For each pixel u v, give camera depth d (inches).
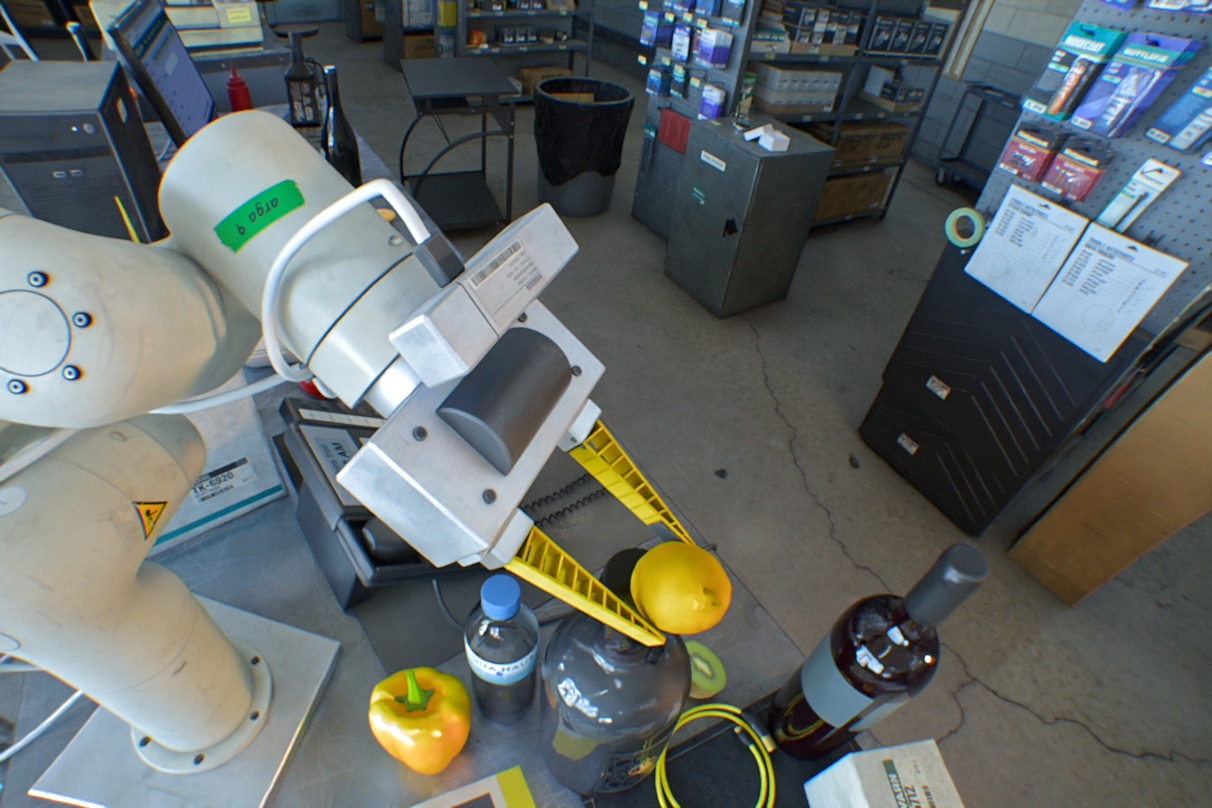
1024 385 65.06
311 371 10.97
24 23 227.01
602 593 11.47
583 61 260.70
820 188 104.64
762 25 104.12
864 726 17.87
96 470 12.77
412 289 9.92
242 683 19.06
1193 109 47.64
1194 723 62.22
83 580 11.89
